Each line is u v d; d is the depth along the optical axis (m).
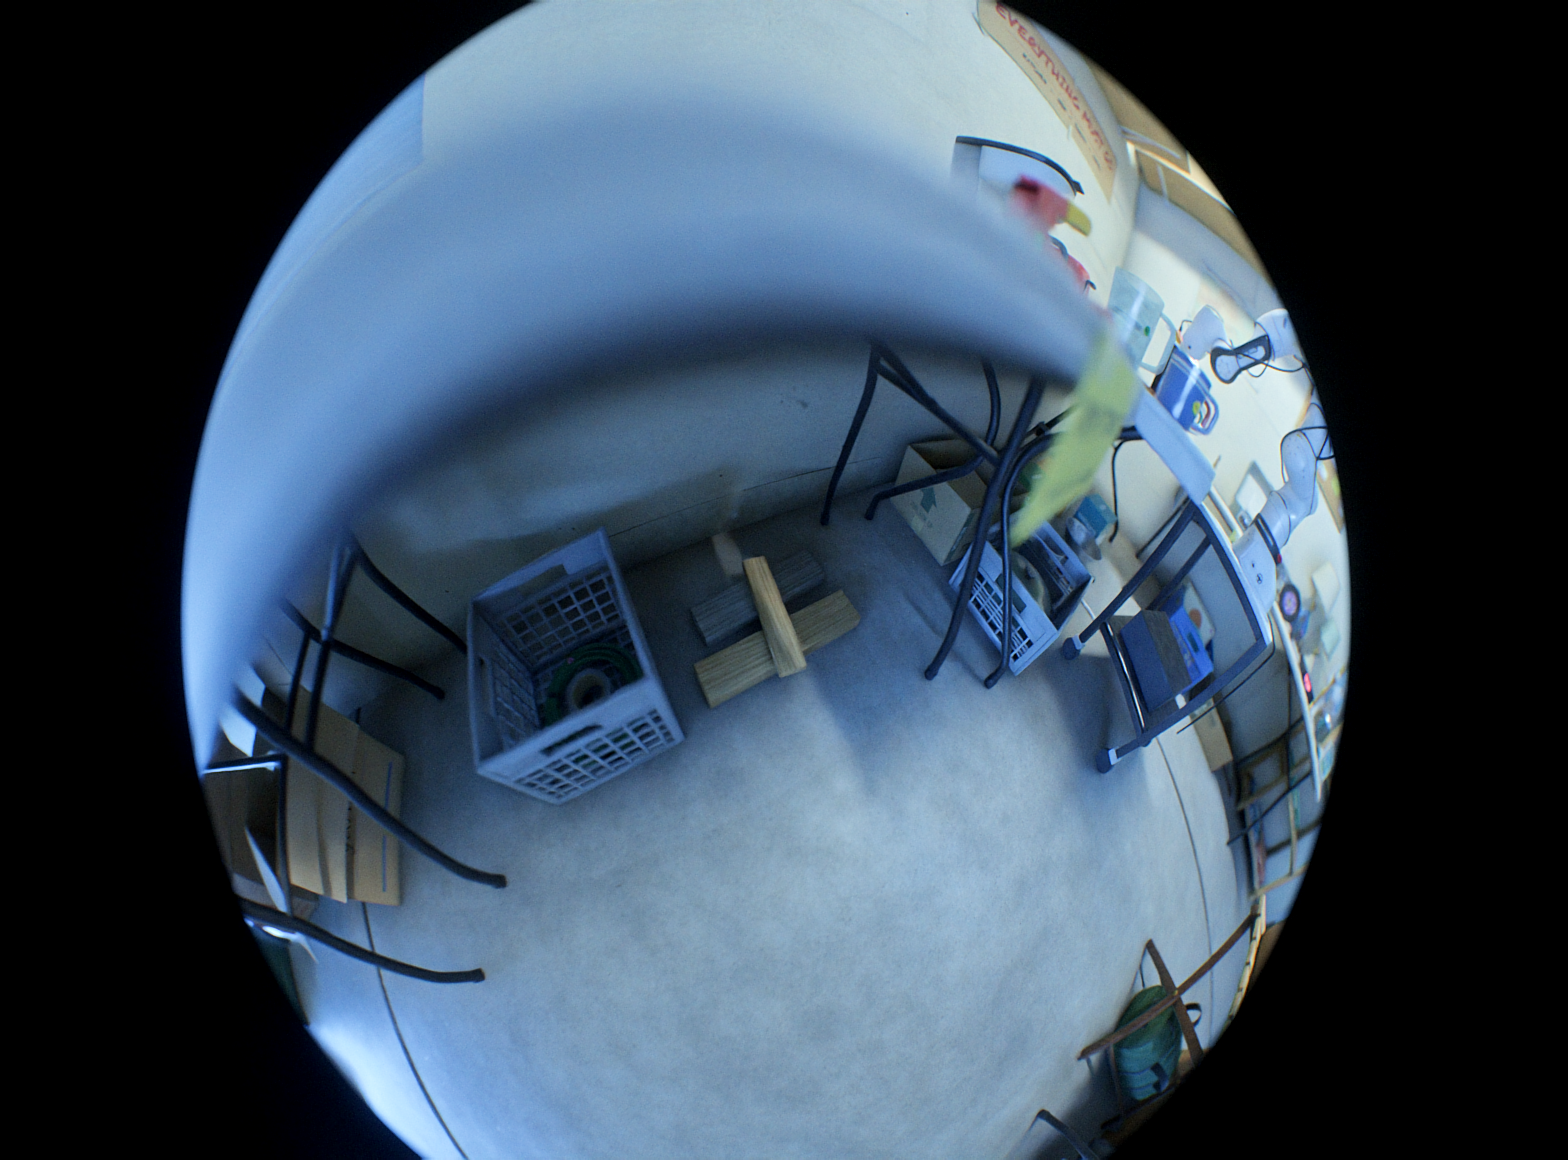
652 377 0.058
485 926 0.395
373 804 0.202
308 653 0.320
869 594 0.917
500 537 0.627
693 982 0.431
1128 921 0.358
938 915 0.503
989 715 0.743
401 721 0.585
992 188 0.268
